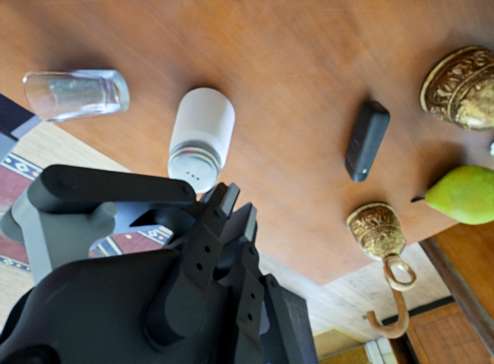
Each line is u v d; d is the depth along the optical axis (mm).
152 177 98
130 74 247
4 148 455
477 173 290
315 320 2653
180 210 109
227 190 153
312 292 2283
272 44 234
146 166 315
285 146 302
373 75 254
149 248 1812
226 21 221
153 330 63
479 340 2087
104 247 1790
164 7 214
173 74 248
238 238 134
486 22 228
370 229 345
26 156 1314
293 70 249
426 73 254
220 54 238
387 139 300
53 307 53
